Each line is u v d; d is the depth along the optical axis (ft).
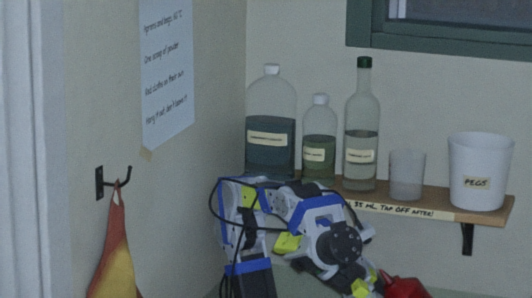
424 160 6.711
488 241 6.705
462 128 6.573
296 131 6.957
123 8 5.185
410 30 6.484
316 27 6.725
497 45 6.328
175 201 6.087
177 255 6.202
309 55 6.790
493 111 6.478
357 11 6.566
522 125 6.438
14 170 4.552
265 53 6.888
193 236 6.411
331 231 5.380
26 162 4.519
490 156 6.100
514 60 6.317
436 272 6.880
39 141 4.491
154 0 5.498
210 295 6.797
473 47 6.381
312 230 5.489
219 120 6.614
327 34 6.713
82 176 4.976
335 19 6.669
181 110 6.004
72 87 4.788
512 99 6.418
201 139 6.363
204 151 6.431
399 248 6.925
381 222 6.920
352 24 6.599
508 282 6.729
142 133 5.546
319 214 5.530
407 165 6.758
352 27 6.604
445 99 6.562
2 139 4.488
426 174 6.731
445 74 6.521
